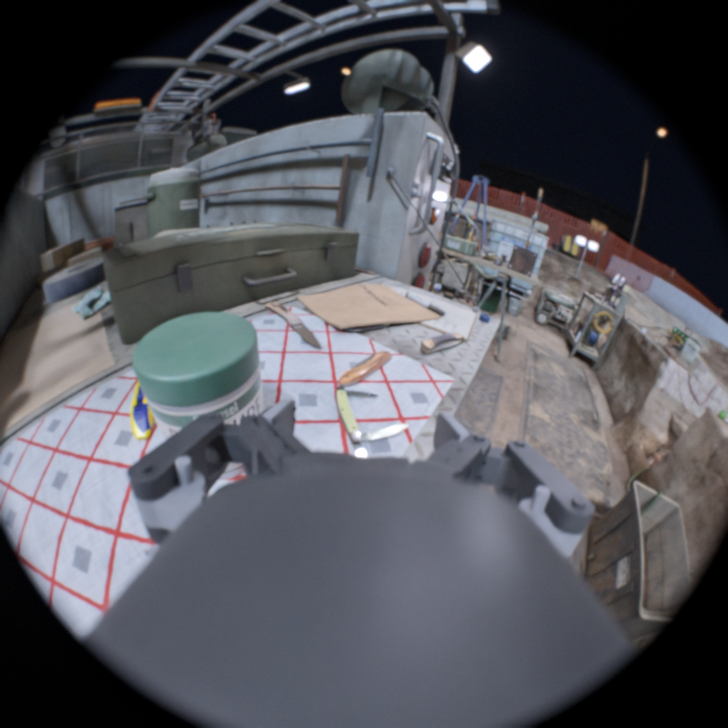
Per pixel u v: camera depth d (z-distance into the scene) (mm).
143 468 51
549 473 73
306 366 376
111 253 352
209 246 403
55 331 328
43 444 143
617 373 2120
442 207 949
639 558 429
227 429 102
